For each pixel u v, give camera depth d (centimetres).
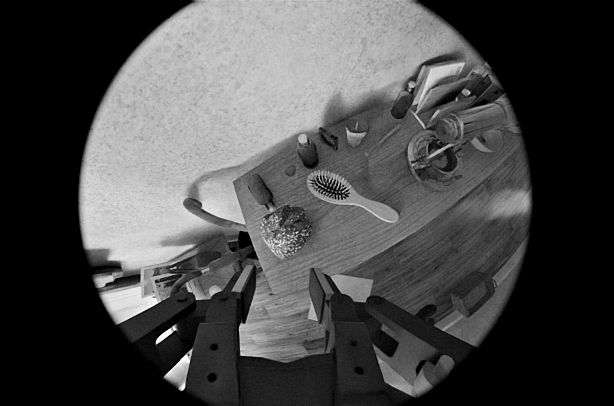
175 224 40.1
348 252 27.1
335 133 32.4
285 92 19.9
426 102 23.7
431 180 22.7
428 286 80.7
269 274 29.5
